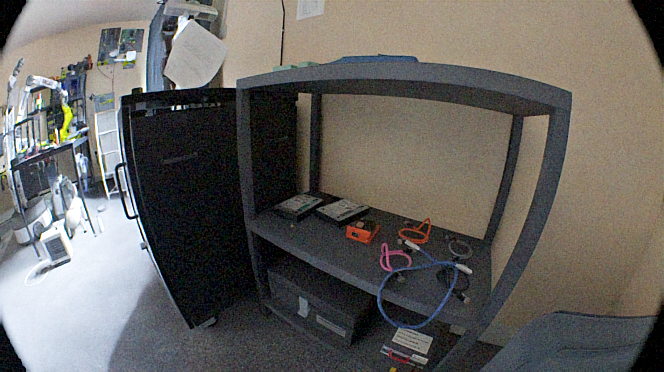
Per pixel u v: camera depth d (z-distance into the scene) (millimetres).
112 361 346
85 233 1002
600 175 285
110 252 927
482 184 555
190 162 509
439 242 562
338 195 883
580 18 171
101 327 454
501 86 208
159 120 408
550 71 331
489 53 434
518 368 150
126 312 602
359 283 441
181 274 532
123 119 330
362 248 540
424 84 294
